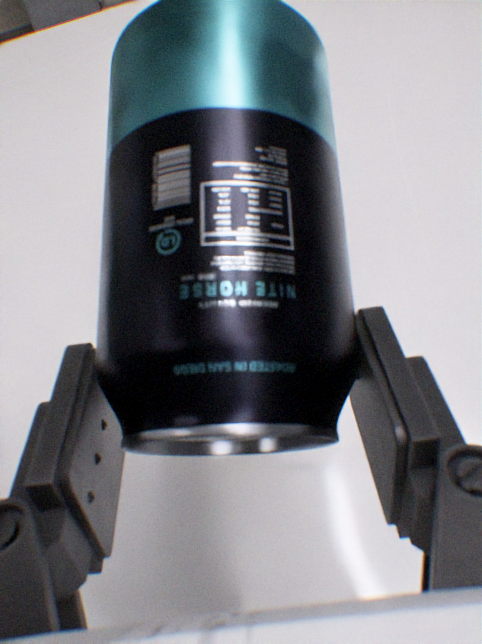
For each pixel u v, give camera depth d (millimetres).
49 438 101
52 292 333
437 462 97
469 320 286
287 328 96
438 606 60
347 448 255
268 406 96
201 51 114
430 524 94
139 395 100
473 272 303
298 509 242
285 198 105
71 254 350
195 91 110
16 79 480
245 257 98
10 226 372
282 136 110
